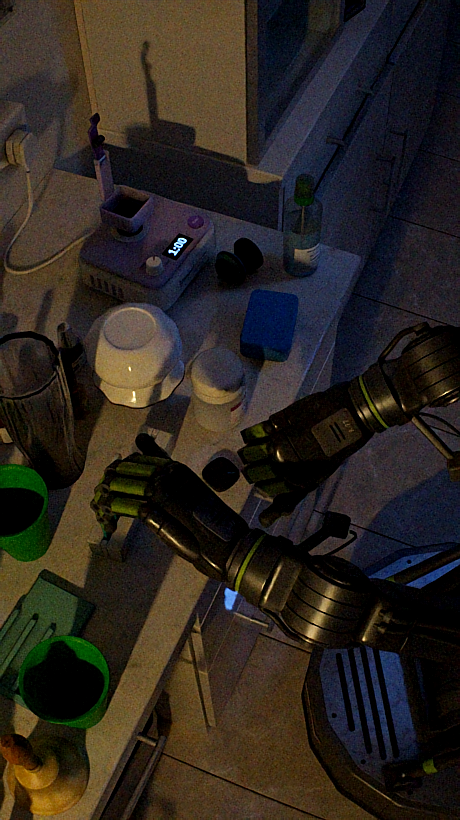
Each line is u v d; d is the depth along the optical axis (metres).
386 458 2.044
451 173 2.526
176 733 1.733
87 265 1.137
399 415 0.849
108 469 0.824
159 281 1.106
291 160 1.330
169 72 1.229
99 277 1.139
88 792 0.849
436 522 1.957
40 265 1.197
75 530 1.000
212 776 1.686
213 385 0.989
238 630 1.465
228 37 1.136
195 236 1.143
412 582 1.623
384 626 0.763
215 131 1.291
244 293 1.169
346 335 2.226
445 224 2.419
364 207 1.959
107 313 1.016
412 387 0.850
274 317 1.110
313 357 1.116
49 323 1.152
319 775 1.682
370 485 2.009
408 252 2.366
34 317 1.158
